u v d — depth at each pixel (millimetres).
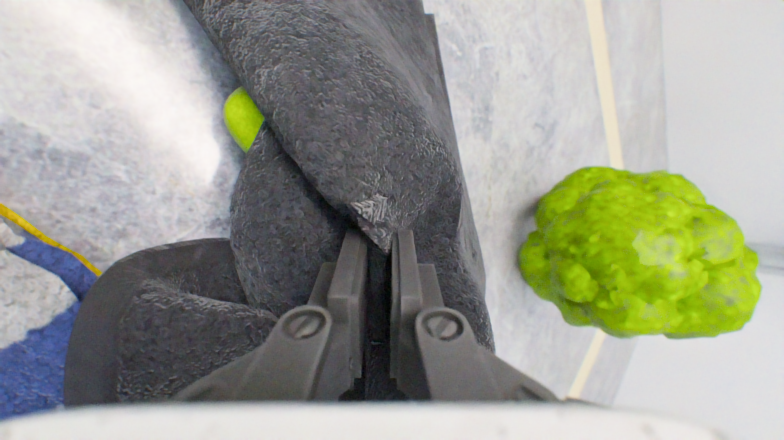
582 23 307
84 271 88
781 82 425
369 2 145
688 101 503
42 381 79
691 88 489
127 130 108
